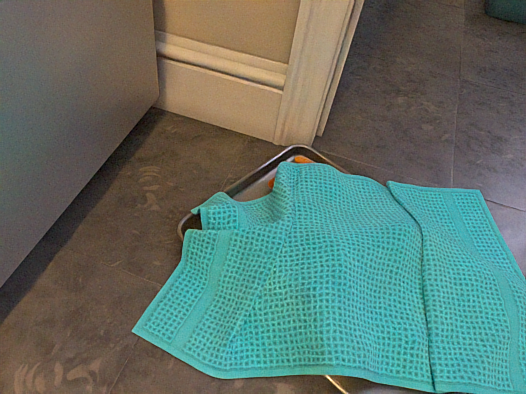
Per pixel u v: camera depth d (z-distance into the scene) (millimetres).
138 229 710
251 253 623
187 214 735
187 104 875
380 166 834
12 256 560
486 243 725
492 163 855
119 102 692
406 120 929
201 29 758
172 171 798
